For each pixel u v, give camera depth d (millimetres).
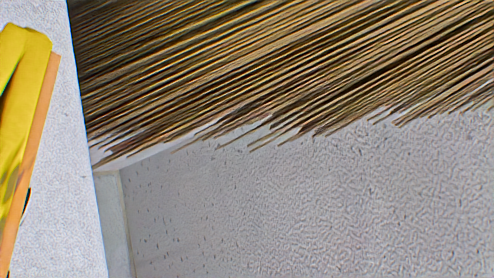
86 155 444
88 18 506
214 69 487
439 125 877
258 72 502
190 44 466
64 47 447
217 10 459
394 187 927
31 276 425
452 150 867
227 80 511
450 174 871
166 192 1243
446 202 877
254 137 1091
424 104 646
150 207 1276
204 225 1182
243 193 1115
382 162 937
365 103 613
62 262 432
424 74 557
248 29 443
